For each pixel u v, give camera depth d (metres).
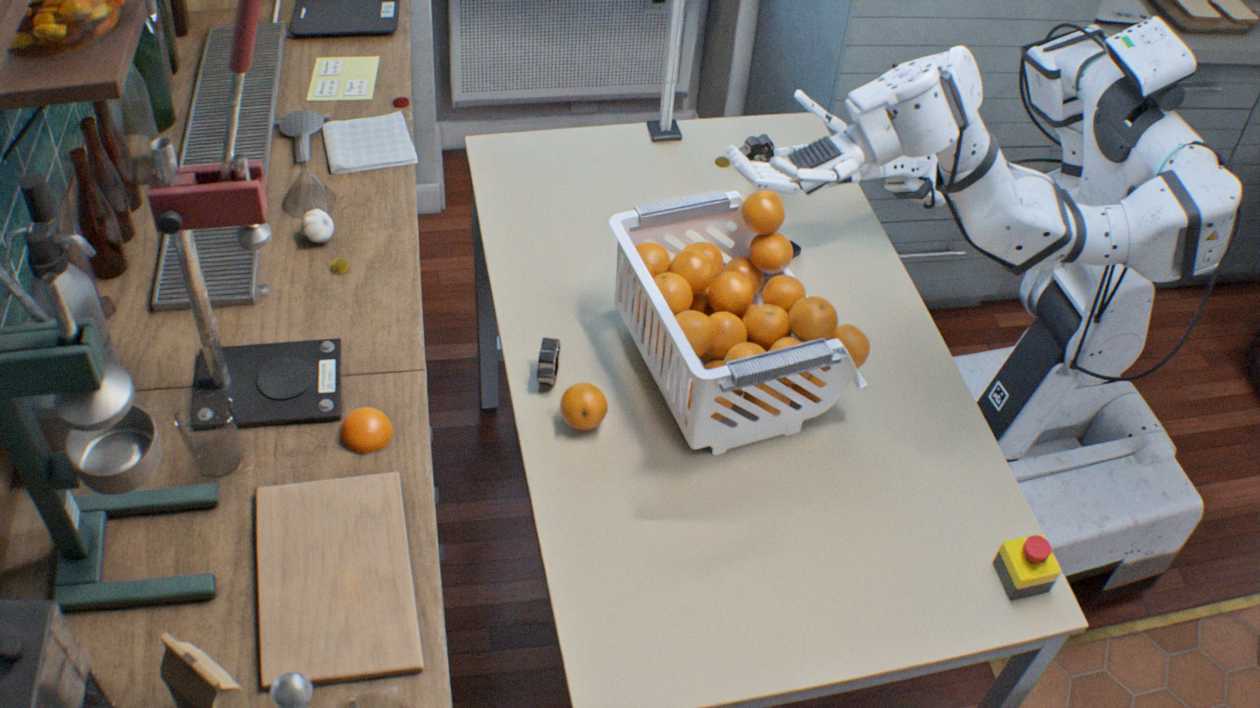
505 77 3.232
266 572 1.350
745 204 1.810
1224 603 2.464
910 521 1.642
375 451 1.515
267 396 1.551
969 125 1.375
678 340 1.592
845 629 1.507
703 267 1.749
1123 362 1.997
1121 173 1.726
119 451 1.237
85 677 1.102
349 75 2.141
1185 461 2.774
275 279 1.736
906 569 1.581
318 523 1.408
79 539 1.305
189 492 1.416
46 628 1.010
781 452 1.720
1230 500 2.689
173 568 1.359
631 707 1.408
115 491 1.208
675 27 2.098
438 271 3.086
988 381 2.406
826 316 1.651
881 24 2.346
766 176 1.380
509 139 2.228
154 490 1.413
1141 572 2.351
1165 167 1.613
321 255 1.781
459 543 2.479
